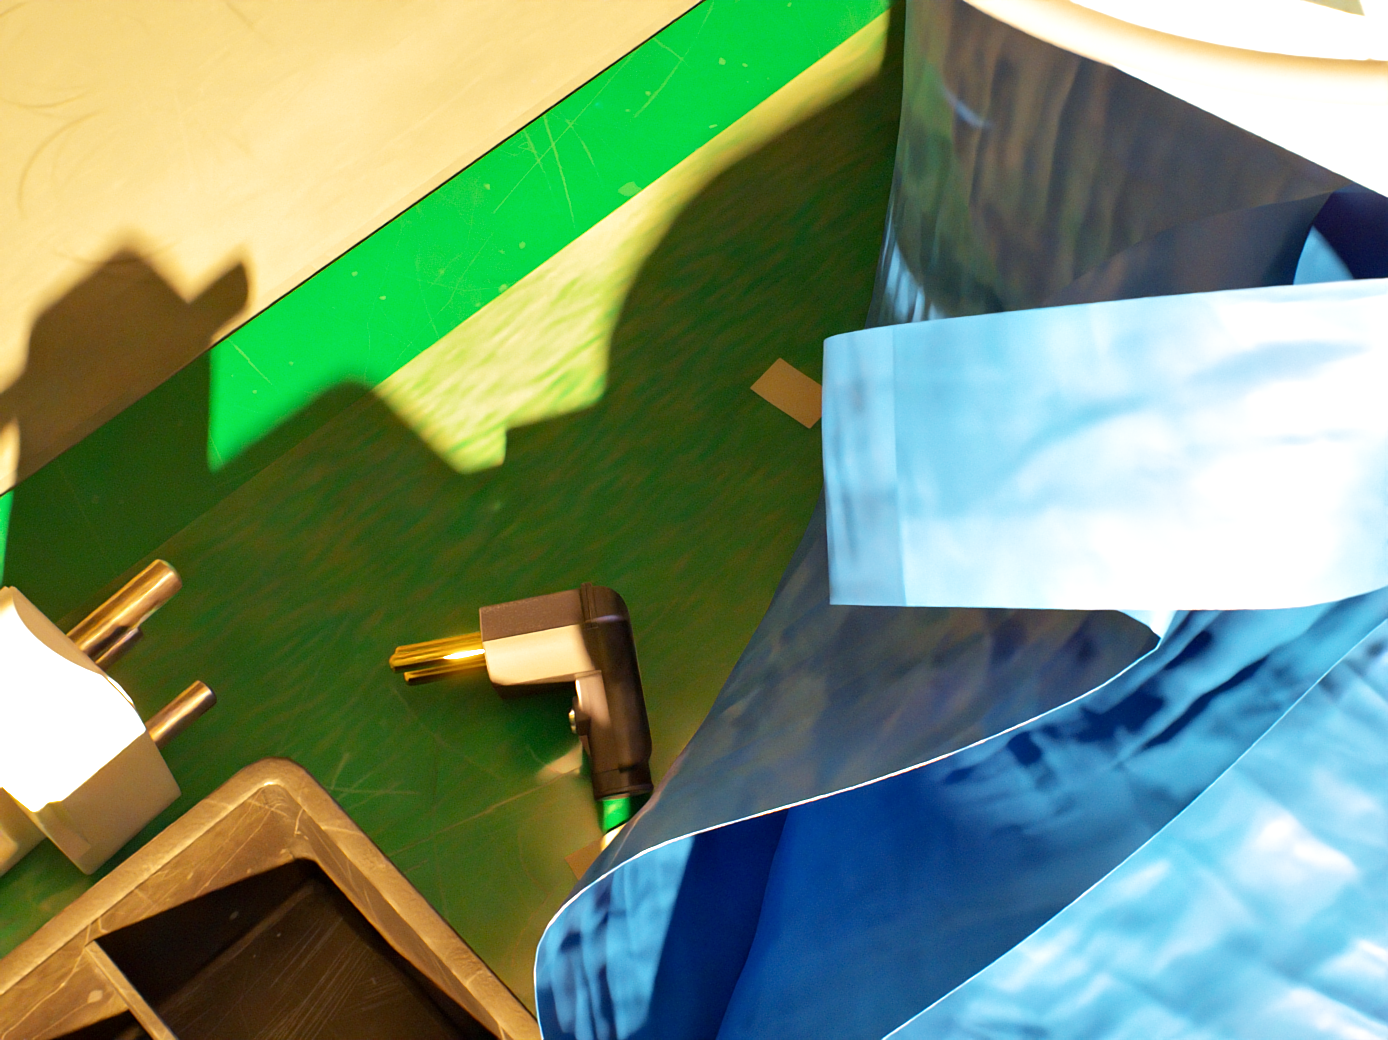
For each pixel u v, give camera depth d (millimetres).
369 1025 483
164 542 558
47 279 605
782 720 437
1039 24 237
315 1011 485
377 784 522
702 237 606
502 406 578
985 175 482
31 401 584
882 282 537
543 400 579
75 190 621
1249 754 489
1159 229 423
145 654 542
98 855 500
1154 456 340
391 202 617
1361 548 337
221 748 528
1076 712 424
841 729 419
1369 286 321
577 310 594
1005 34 478
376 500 564
